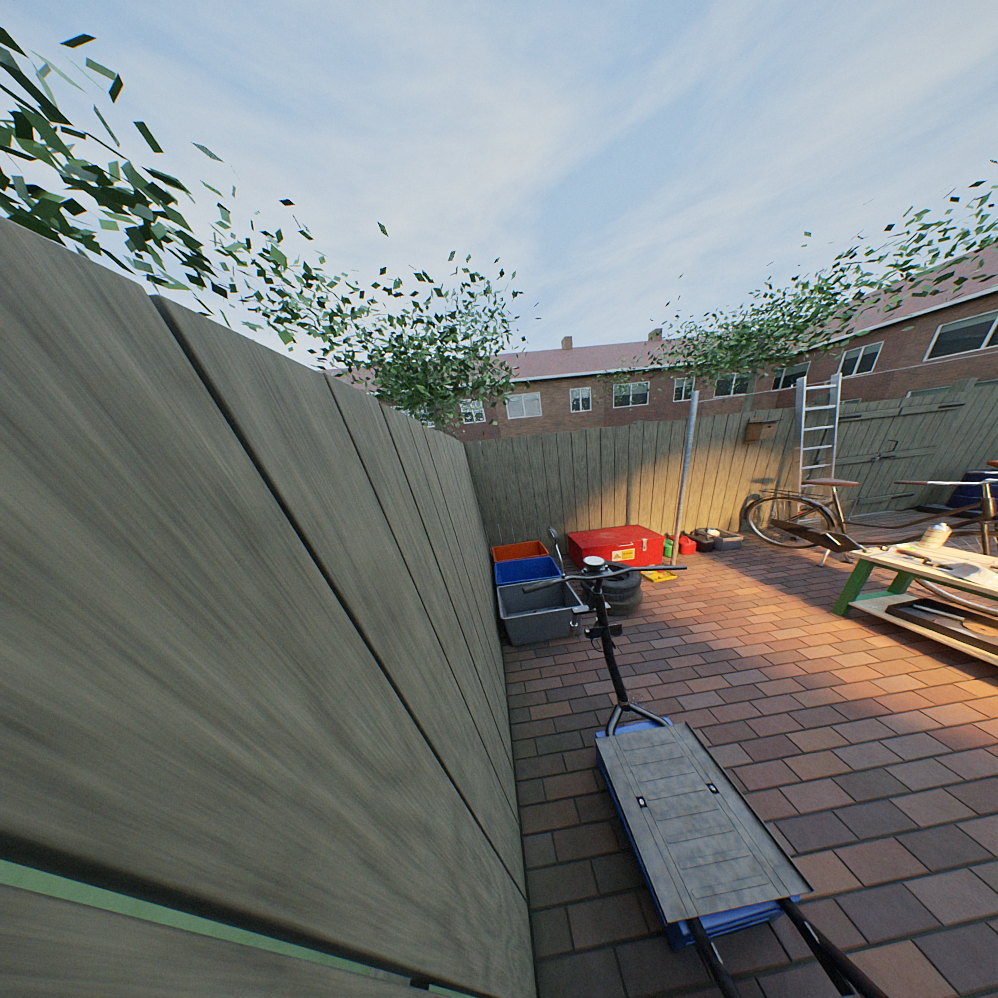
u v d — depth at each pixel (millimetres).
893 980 549
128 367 107
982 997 525
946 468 2808
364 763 194
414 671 313
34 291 87
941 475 2842
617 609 1735
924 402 2416
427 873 246
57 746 73
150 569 101
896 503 2907
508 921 475
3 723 67
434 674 377
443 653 439
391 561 316
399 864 208
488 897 397
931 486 2893
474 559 1177
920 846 712
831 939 599
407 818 233
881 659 1252
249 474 151
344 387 294
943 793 803
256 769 122
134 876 82
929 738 939
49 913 68
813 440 2496
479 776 494
